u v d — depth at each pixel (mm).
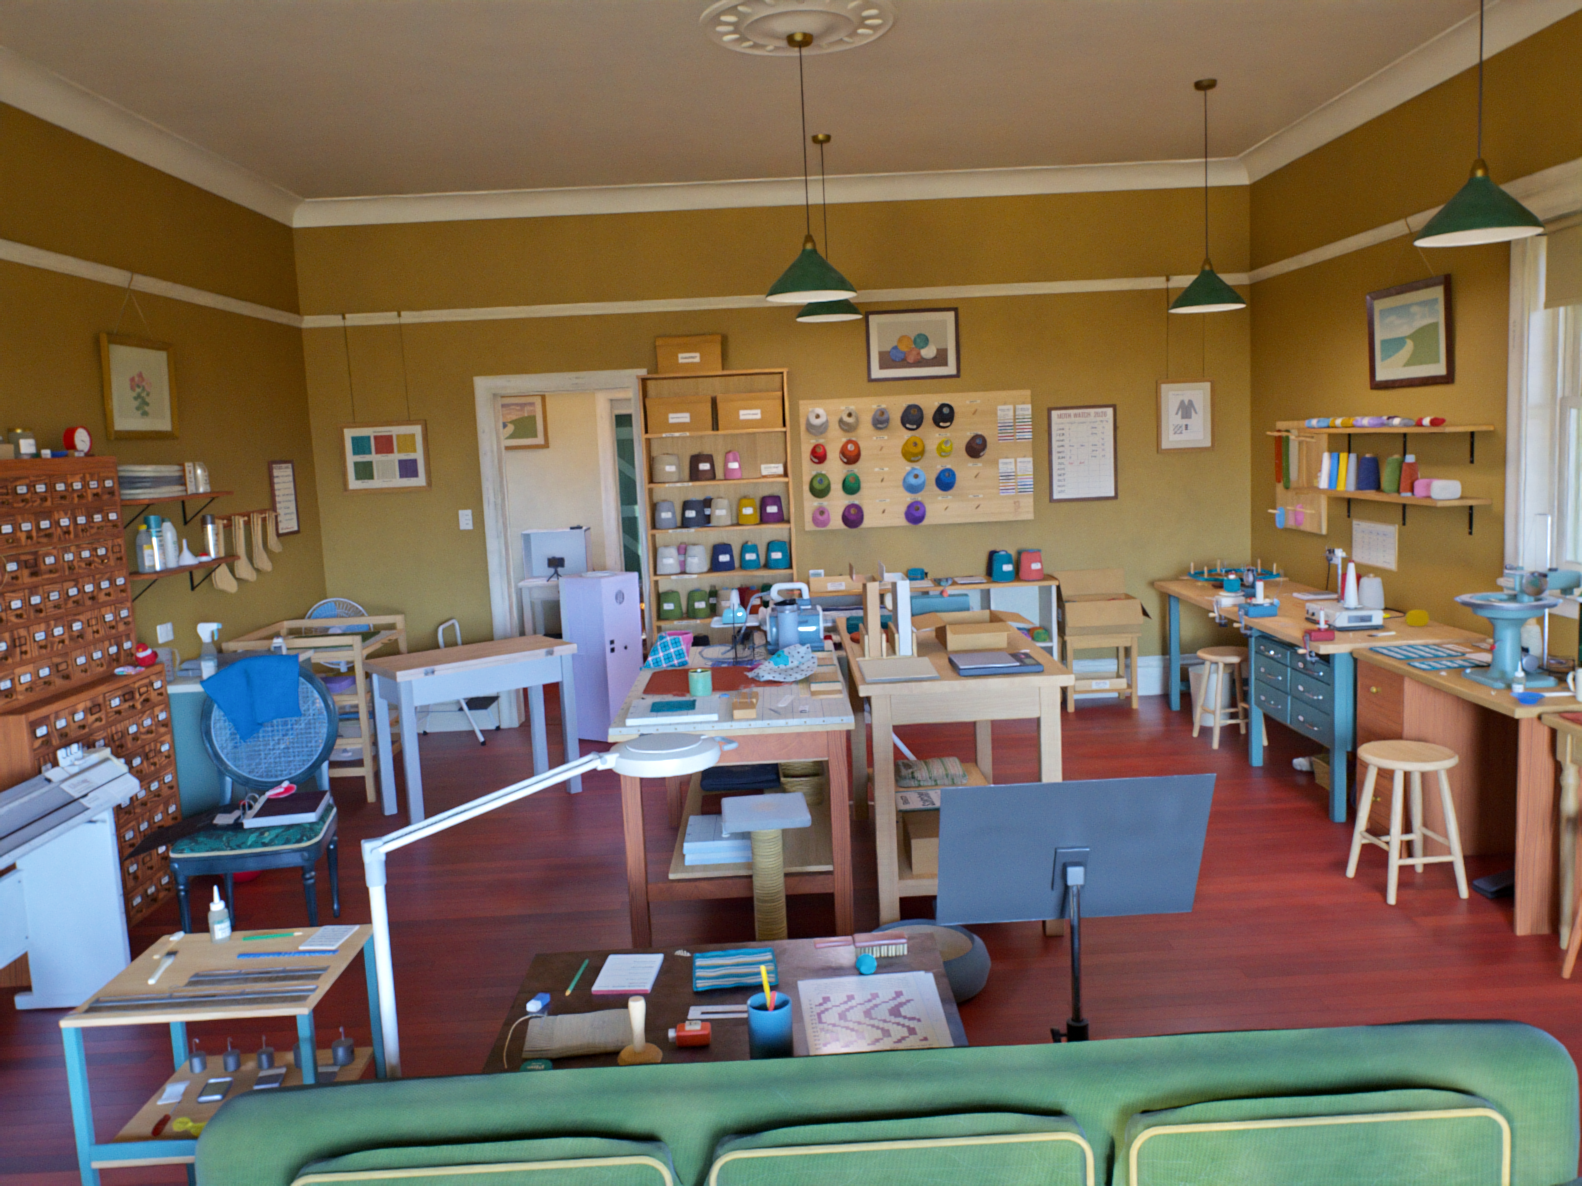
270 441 6766
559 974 2324
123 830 4573
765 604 7414
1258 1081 1664
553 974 2326
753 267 7314
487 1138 1640
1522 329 4722
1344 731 5076
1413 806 4470
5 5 3929
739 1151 1570
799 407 7388
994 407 7412
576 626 7102
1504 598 4307
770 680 4592
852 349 7384
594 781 6291
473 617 7529
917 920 3964
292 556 6992
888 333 7366
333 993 3950
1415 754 4305
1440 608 5435
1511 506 4848
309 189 6827
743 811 3697
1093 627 7241
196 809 5190
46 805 3636
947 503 7476
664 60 4822
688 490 7436
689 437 7398
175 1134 2294
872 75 5161
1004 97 5606
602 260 7290
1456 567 5290
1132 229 7335
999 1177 1566
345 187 6820
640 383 7056
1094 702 7521
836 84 5268
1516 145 4724
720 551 7212
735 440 7406
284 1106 1680
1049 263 7348
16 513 4189
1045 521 7534
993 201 7298
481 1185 1562
